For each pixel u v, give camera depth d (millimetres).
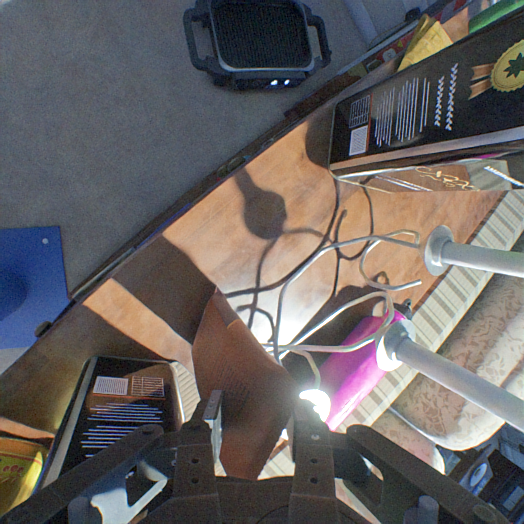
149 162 960
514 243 592
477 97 155
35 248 864
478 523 55
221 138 1034
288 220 318
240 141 1062
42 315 909
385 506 78
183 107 961
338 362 335
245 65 921
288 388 128
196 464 76
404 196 377
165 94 929
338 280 361
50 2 742
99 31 807
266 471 428
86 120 855
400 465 78
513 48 135
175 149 983
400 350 220
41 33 751
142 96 904
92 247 945
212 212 286
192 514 54
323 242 341
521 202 541
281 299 315
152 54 883
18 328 885
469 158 171
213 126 1014
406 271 407
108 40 823
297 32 958
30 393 251
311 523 52
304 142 307
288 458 433
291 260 330
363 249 366
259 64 935
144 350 287
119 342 276
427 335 477
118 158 920
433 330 479
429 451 442
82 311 258
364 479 94
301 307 348
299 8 916
